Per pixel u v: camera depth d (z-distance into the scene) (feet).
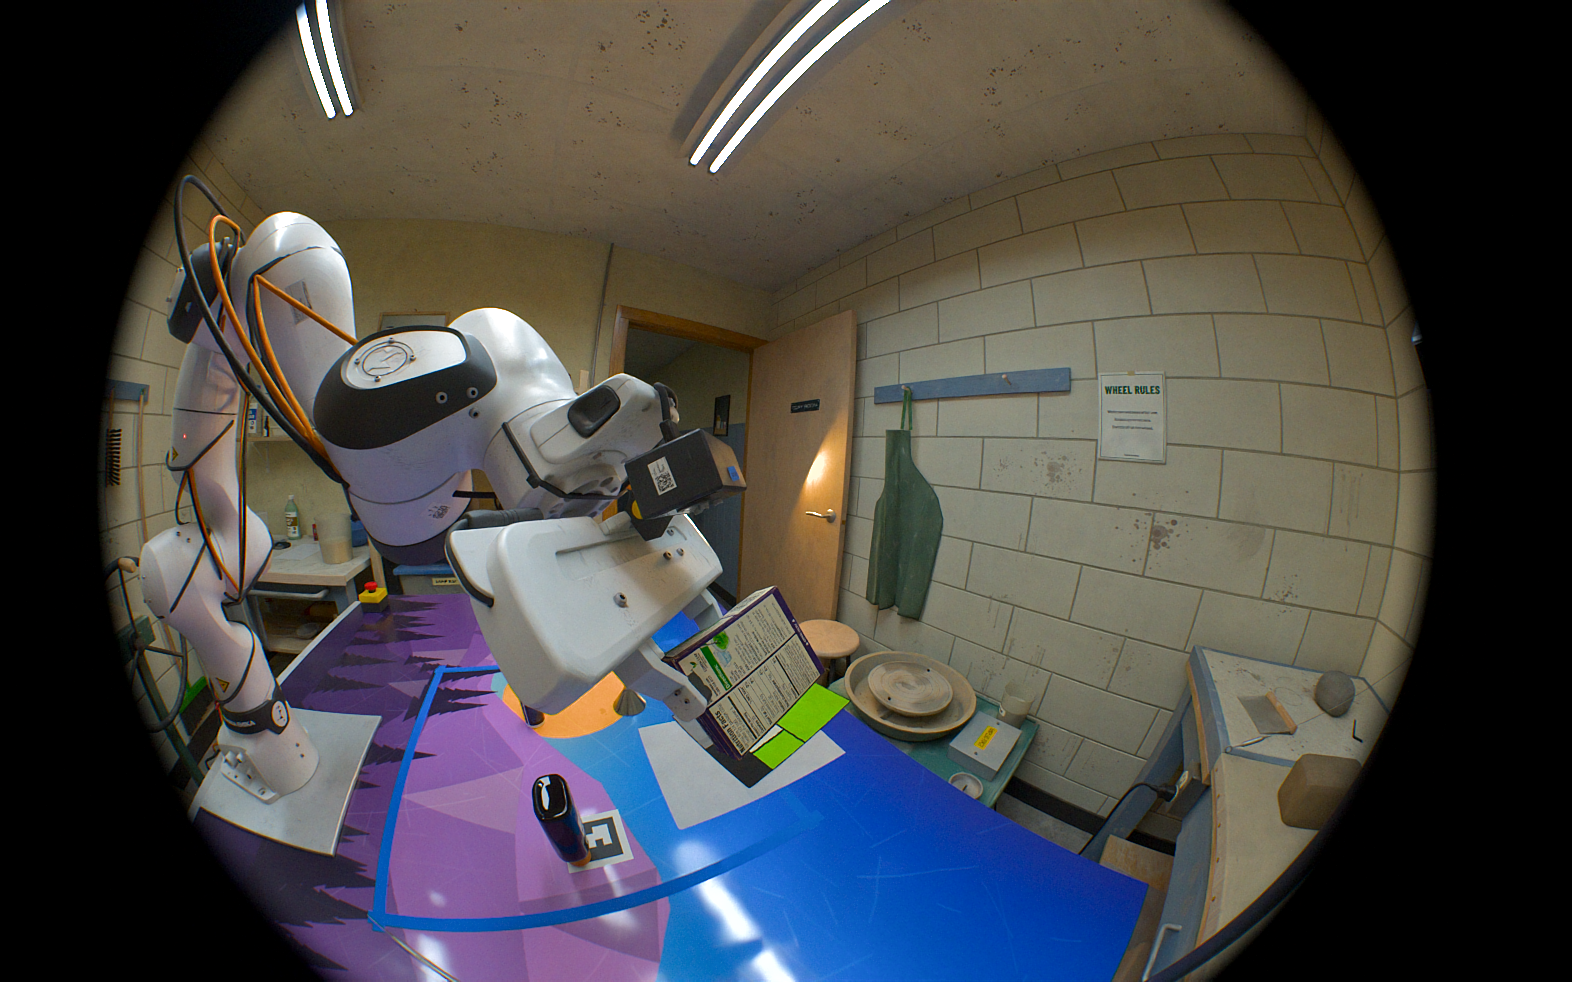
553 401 0.590
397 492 0.422
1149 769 1.325
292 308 0.290
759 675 0.595
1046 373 2.889
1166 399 1.904
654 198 4.035
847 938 0.529
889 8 1.031
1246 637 1.067
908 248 4.279
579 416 0.540
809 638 4.479
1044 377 2.912
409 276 3.259
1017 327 3.146
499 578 0.324
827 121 2.604
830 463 5.250
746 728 0.533
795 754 1.508
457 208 3.227
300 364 0.371
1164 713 1.594
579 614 0.371
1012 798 2.655
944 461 4.052
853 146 2.944
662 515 0.547
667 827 1.001
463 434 0.503
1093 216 2.127
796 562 5.932
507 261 4.208
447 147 2.022
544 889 0.566
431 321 3.648
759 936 0.551
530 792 0.993
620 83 1.963
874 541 4.856
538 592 0.337
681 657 0.534
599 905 0.576
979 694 3.410
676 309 6.116
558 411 0.543
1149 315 1.920
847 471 5.041
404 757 0.838
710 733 0.526
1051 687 2.698
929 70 1.670
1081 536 2.656
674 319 6.072
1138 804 1.249
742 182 3.762
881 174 3.355
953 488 3.947
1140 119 1.028
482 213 3.553
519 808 0.888
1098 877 0.429
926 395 4.190
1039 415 3.035
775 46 1.597
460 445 0.514
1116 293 2.156
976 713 3.030
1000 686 3.205
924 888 0.690
